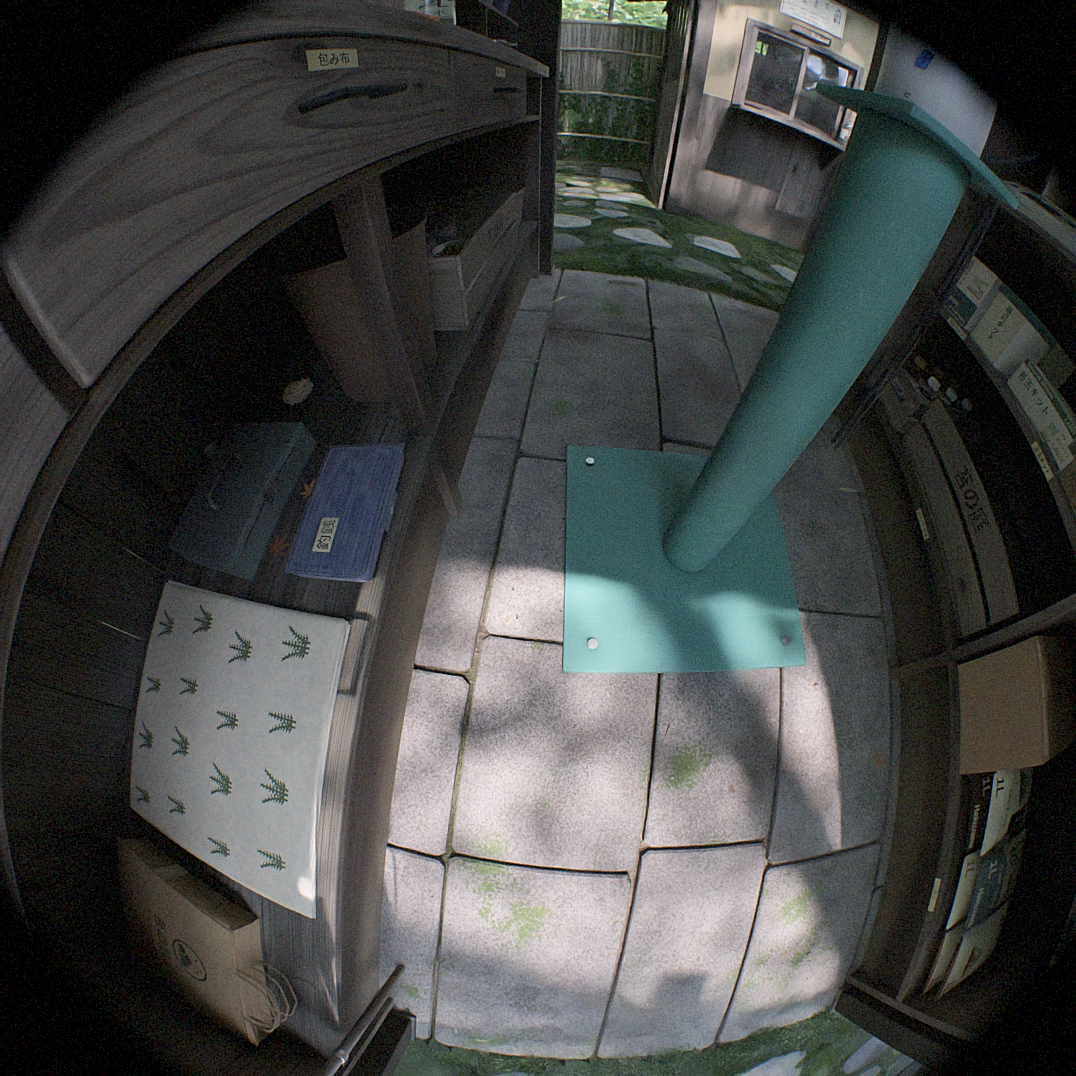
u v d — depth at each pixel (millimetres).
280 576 472
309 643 425
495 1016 386
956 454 517
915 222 123
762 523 800
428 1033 349
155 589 443
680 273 1313
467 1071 297
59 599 235
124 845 216
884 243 157
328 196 180
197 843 293
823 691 662
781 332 308
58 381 54
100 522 312
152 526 426
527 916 496
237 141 69
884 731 618
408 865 525
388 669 559
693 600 725
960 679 458
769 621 709
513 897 511
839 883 484
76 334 50
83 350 57
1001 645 387
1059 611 238
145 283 74
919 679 595
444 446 642
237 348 533
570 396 949
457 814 572
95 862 174
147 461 392
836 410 970
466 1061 314
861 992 292
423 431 563
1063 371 231
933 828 406
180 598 437
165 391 394
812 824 550
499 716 646
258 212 118
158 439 406
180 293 107
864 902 450
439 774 600
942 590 544
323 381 633
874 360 759
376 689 517
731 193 1525
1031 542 461
